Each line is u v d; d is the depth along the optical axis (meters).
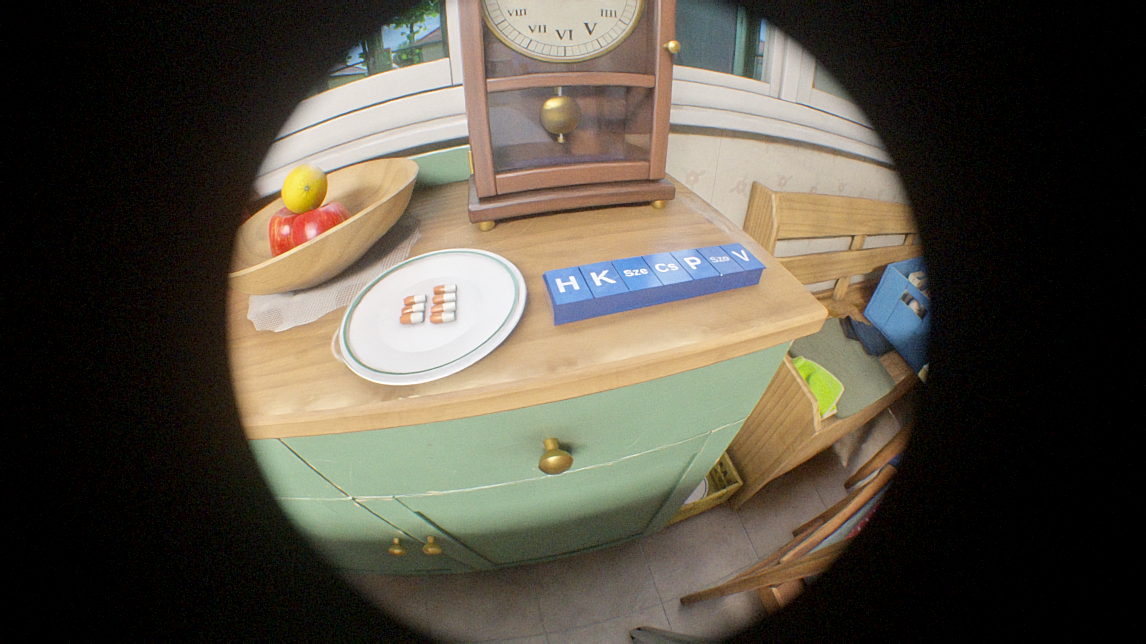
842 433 0.897
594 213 0.392
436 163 0.468
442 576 0.761
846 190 0.722
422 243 0.351
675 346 0.234
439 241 0.352
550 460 0.269
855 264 0.860
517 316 0.240
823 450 1.024
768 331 0.248
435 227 0.379
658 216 0.388
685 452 0.408
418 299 0.258
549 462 0.269
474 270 0.292
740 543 0.823
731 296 0.276
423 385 0.209
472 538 0.499
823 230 0.730
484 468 0.305
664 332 0.245
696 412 0.335
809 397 0.582
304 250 0.211
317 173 0.264
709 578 0.753
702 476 0.518
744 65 2.541
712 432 0.388
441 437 0.255
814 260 0.791
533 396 0.221
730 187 0.649
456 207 0.420
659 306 0.266
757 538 0.826
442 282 0.284
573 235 0.351
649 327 0.249
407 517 0.366
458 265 0.298
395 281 0.282
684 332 0.244
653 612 0.693
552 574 0.793
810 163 0.643
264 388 0.196
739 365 0.297
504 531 0.496
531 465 0.321
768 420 0.725
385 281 0.280
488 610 0.697
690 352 0.235
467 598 0.718
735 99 0.542
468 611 0.687
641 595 0.737
